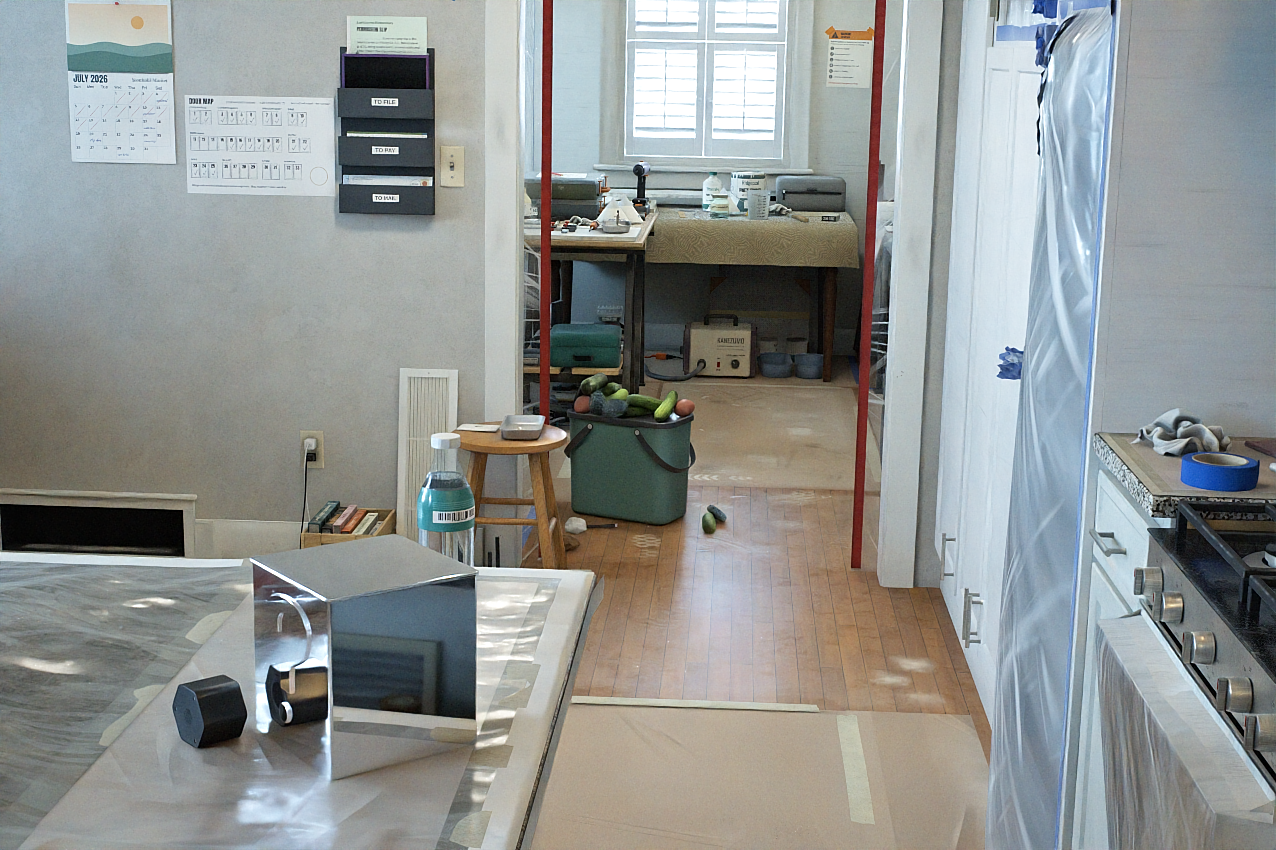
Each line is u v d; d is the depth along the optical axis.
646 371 8.641
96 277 5.285
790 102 9.113
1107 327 3.047
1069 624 3.206
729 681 4.499
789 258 8.351
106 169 5.219
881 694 4.428
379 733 1.591
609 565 5.484
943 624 4.978
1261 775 2.024
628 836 3.604
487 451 4.948
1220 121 2.967
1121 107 2.973
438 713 1.625
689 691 4.424
